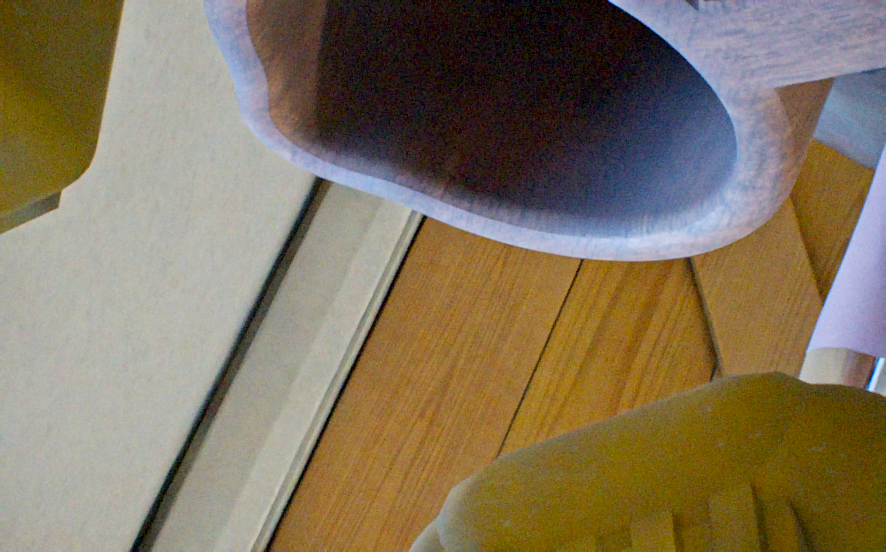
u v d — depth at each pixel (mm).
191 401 1384
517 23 362
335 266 1473
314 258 1475
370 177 349
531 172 348
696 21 261
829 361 443
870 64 255
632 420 110
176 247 1134
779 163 290
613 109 352
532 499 109
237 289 1378
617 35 361
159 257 1103
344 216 1489
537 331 1510
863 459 102
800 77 264
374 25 356
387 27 357
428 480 1461
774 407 105
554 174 347
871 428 103
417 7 359
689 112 341
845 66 258
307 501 1449
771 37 257
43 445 1023
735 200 305
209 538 1391
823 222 1558
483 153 350
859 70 258
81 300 976
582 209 341
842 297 452
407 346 1499
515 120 354
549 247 345
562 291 1523
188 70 993
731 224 312
